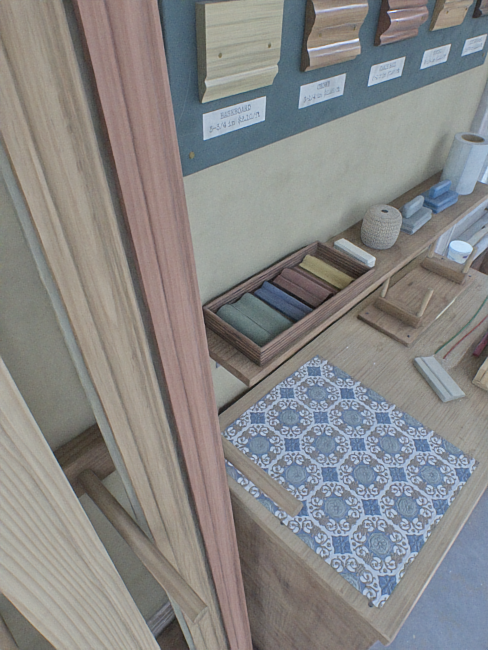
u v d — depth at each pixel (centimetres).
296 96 62.3
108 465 69.4
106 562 51.8
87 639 53.8
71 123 30.9
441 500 80.3
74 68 29.5
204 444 58.7
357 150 84.4
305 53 58.4
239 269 75.6
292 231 81.9
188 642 96.7
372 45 69.1
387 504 79.5
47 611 46.4
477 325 115.2
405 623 143.1
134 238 39.1
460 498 80.8
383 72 75.0
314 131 71.7
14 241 44.6
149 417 48.1
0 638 49.6
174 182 39.8
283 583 89.2
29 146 29.2
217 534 73.5
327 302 73.2
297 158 71.9
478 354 107.1
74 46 31.8
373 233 89.0
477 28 92.5
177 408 53.0
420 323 111.6
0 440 34.6
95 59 30.7
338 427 91.3
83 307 37.2
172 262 41.9
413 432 90.9
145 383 47.2
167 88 35.3
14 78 27.1
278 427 90.9
